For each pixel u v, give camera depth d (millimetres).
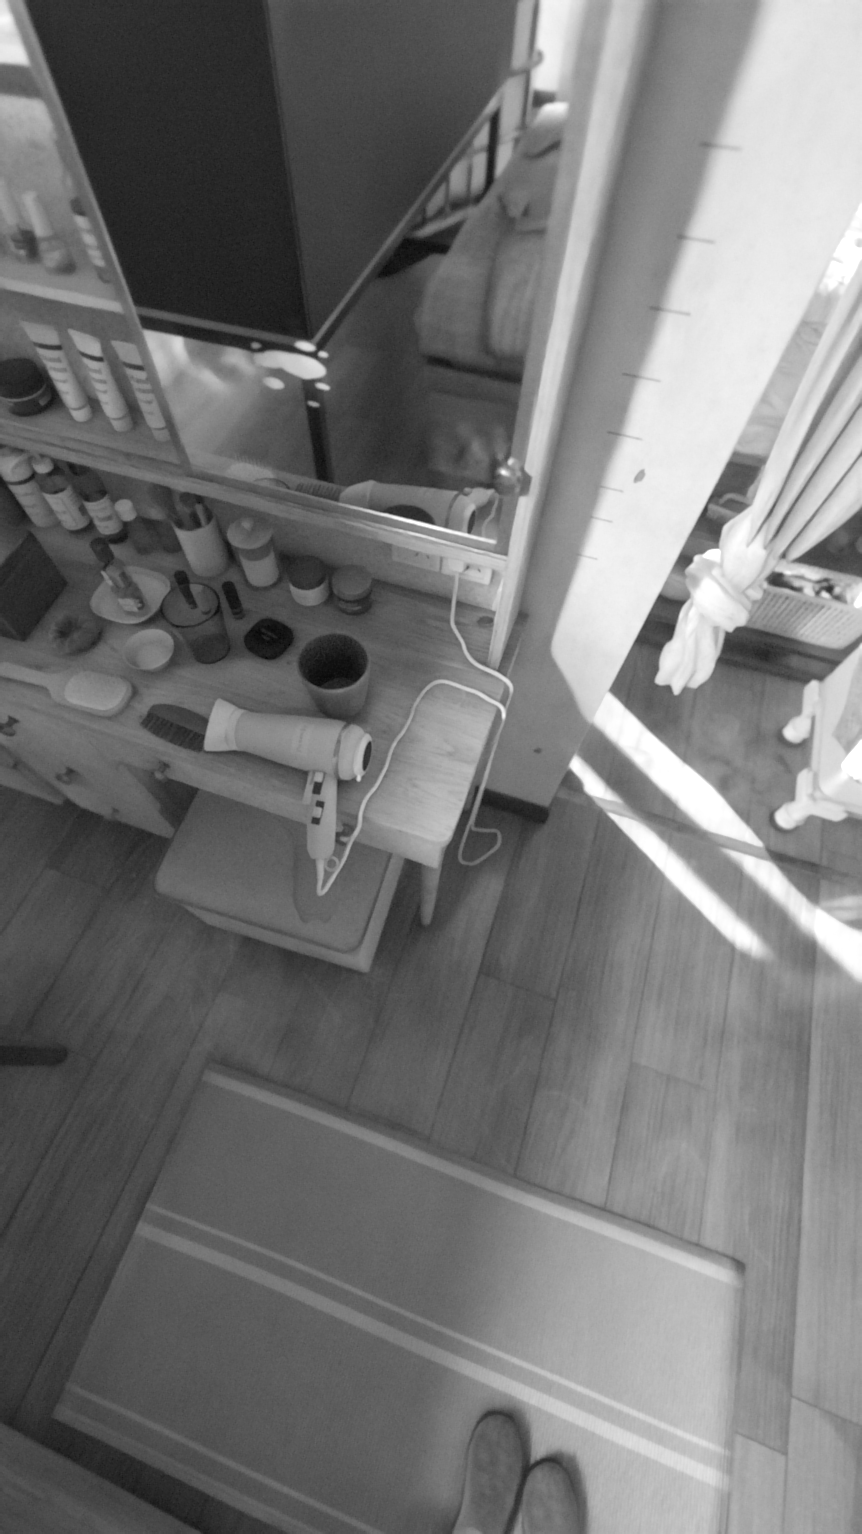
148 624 973
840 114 441
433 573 960
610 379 645
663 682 1236
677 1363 1131
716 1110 1325
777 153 468
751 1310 1172
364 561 990
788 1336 1154
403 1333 1151
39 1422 1101
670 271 551
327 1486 1058
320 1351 1139
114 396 808
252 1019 1410
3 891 1548
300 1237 1217
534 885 1554
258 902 1078
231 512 997
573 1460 1073
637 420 672
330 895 1078
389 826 819
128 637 961
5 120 615
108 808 1407
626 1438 1086
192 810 1164
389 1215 1234
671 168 494
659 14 431
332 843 798
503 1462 1034
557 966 1463
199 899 1086
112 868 1575
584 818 1638
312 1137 1296
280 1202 1244
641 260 551
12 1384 1124
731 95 451
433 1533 1033
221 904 1081
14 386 829
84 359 776
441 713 896
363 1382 1120
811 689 1592
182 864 1109
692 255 536
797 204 488
